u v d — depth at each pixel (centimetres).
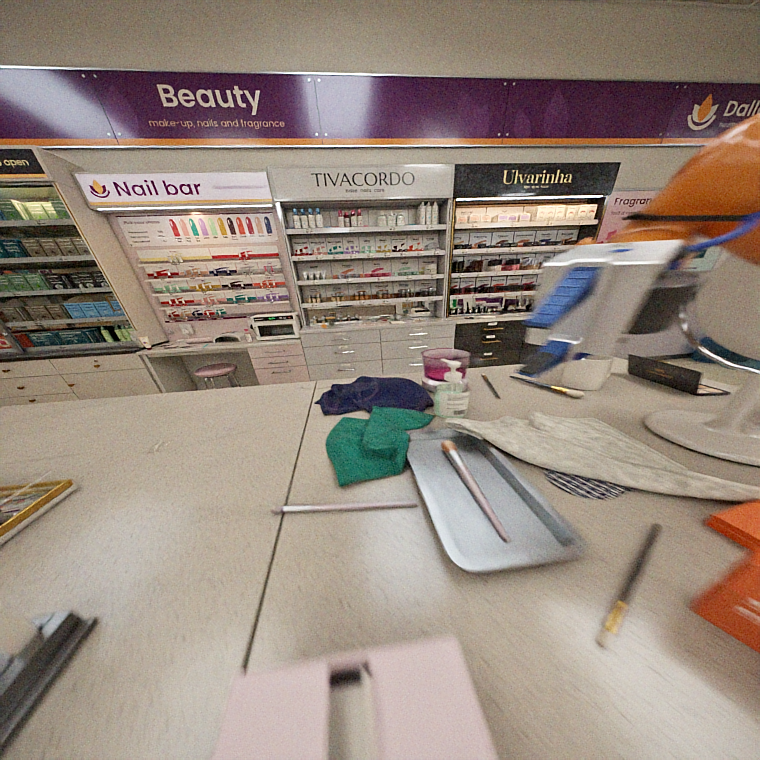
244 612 21.3
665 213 21.5
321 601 21.7
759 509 26.2
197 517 30.7
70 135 163.1
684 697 15.9
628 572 22.7
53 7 140.6
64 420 58.3
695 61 182.1
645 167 210.2
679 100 190.2
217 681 17.5
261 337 208.1
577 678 16.8
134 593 23.1
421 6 155.4
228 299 218.4
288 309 228.2
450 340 218.1
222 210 188.4
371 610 21.0
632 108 189.3
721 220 19.2
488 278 234.9
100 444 47.6
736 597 17.5
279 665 18.1
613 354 297.7
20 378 192.2
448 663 13.5
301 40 156.4
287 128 173.1
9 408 66.9
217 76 158.2
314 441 45.0
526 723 15.2
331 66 163.0
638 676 16.8
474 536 26.4
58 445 48.0
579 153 200.4
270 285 217.1
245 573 24.2
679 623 19.2
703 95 190.4
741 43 180.3
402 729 11.6
